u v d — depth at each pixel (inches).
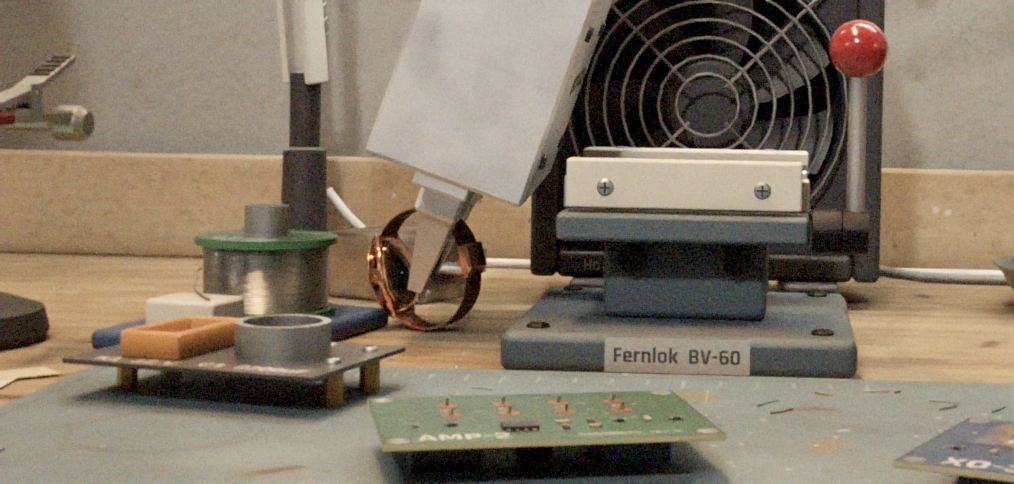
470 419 17.85
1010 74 37.09
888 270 34.88
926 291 33.69
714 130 31.51
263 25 37.96
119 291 31.60
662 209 24.78
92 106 38.19
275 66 37.96
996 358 26.00
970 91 37.15
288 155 35.32
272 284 26.20
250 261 26.14
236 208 36.93
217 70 38.03
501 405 18.59
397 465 17.93
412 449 16.65
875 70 24.41
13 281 32.71
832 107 32.48
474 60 25.25
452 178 25.36
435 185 25.44
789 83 30.90
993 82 37.12
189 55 38.06
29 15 38.24
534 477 17.52
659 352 23.93
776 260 30.90
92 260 36.27
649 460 18.14
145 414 20.24
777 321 25.43
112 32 38.14
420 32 25.24
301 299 26.45
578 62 26.46
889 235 36.19
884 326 29.02
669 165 24.73
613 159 24.81
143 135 38.14
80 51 38.19
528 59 25.25
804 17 32.47
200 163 36.96
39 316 25.85
